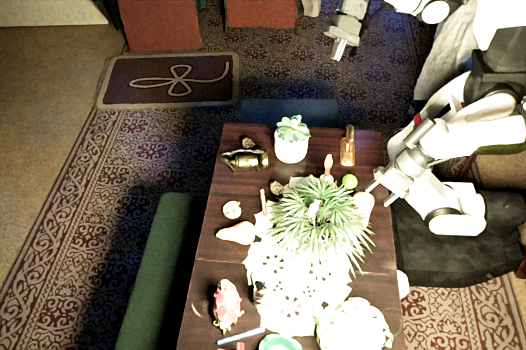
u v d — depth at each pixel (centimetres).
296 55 310.5
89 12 338.2
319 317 115.7
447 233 183.8
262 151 154.2
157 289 152.8
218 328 125.1
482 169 238.8
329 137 172.6
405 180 135.3
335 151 167.7
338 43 142.6
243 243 139.8
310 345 121.3
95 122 272.3
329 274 134.8
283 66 302.8
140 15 300.4
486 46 126.8
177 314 146.6
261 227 146.5
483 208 181.1
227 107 277.3
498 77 133.2
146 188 237.1
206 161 248.3
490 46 125.0
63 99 288.6
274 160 165.8
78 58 317.8
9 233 222.0
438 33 195.4
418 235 192.7
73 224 223.5
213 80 294.4
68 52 323.1
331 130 175.1
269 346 120.2
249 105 213.8
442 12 144.6
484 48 128.0
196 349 121.6
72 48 326.3
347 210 136.9
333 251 129.6
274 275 133.0
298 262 129.3
